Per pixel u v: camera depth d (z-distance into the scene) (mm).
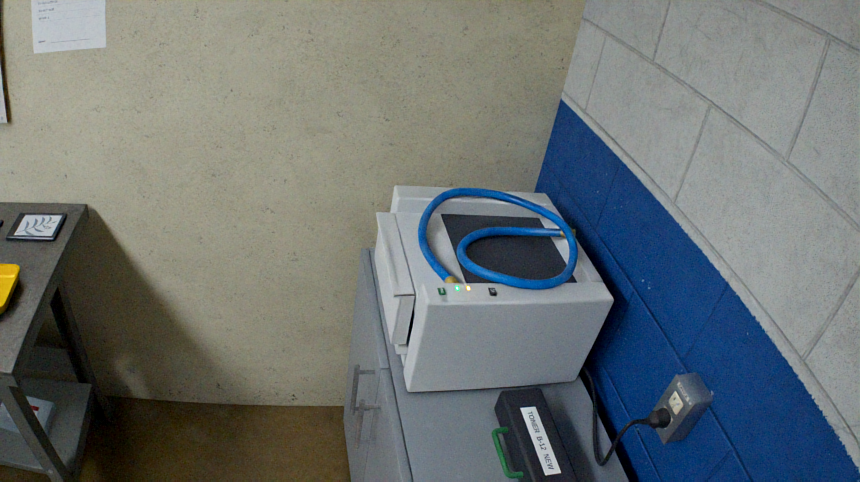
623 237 1115
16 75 1037
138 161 1261
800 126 647
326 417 1876
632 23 1065
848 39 537
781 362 669
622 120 1121
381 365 1087
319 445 1770
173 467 1553
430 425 981
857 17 514
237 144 1300
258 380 1783
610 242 1164
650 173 1025
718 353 810
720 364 802
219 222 1412
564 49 1320
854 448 504
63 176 1226
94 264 1398
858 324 535
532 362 1051
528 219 1252
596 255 1219
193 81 1182
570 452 969
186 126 1242
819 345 600
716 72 824
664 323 963
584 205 1278
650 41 1008
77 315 1485
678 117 935
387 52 1246
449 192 1185
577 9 1262
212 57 1161
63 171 1218
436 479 883
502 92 1360
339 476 1682
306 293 1605
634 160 1079
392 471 951
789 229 673
